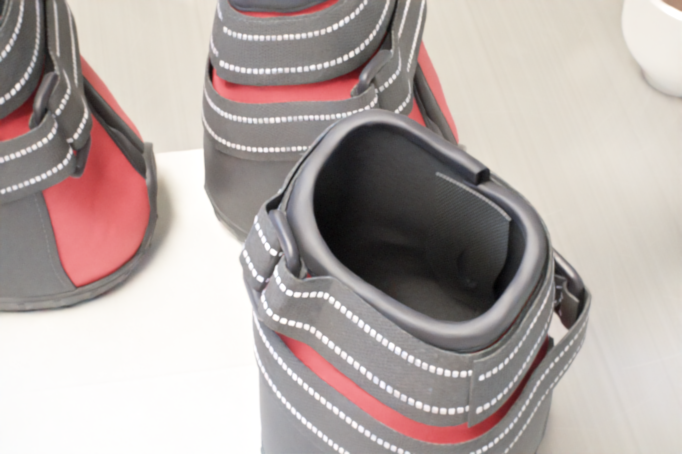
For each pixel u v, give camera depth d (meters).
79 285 0.462
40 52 0.406
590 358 0.470
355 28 0.410
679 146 0.541
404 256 0.432
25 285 0.451
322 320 0.349
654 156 0.537
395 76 0.424
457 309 0.458
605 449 0.446
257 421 0.446
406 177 0.369
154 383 0.453
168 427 0.442
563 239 0.506
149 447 0.437
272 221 0.341
